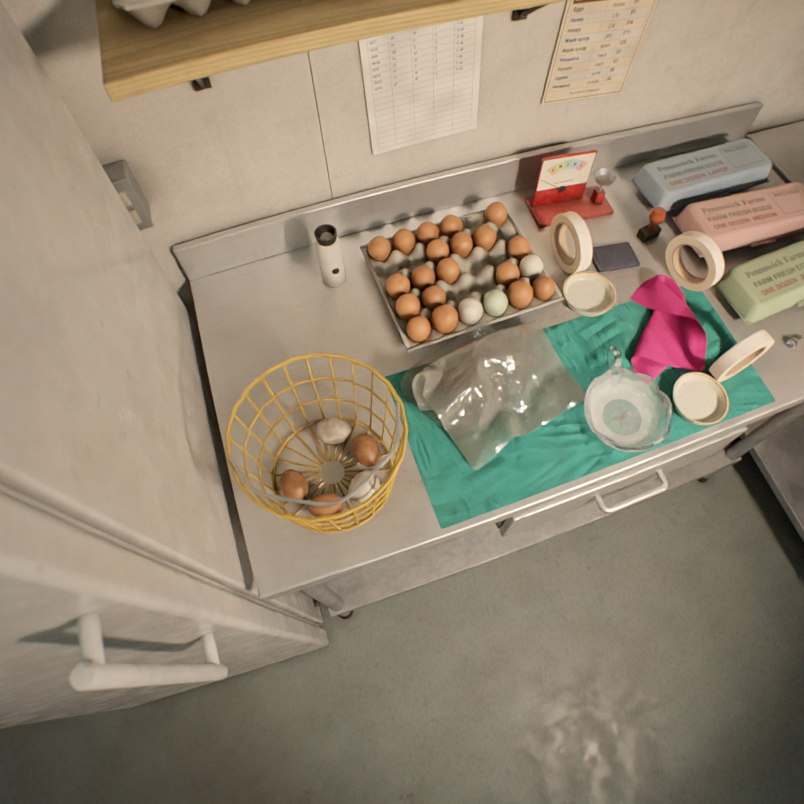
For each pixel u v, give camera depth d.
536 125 1.022
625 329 0.983
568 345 0.971
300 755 1.422
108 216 0.703
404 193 1.048
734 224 1.004
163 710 1.476
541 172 1.021
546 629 1.551
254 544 0.833
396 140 0.951
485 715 1.455
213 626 0.666
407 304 0.949
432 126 0.948
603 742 1.411
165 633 0.613
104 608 0.436
